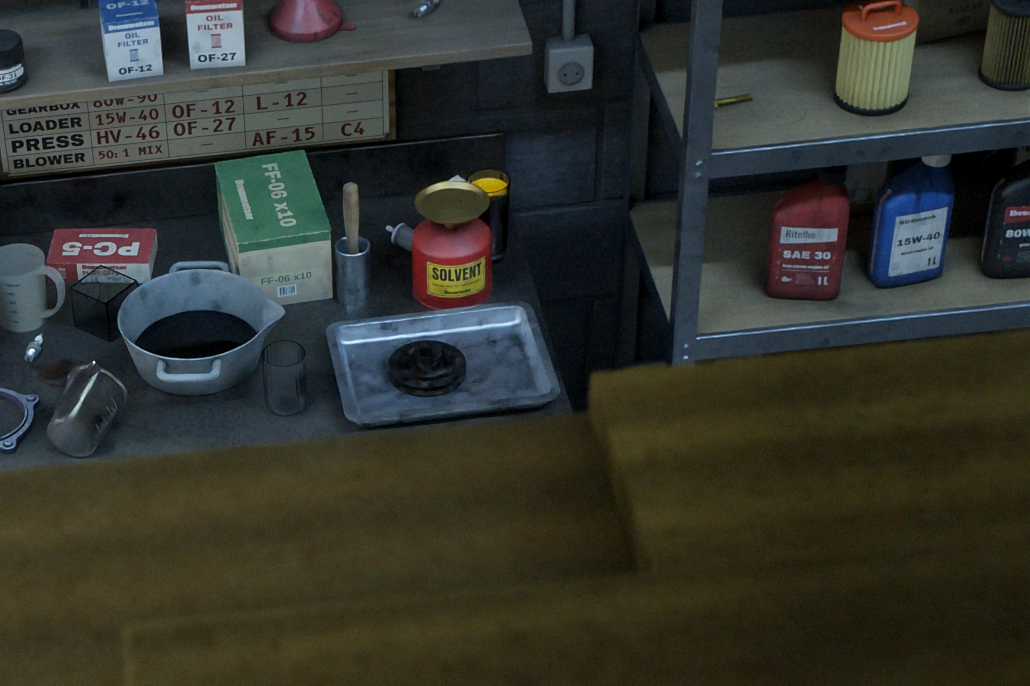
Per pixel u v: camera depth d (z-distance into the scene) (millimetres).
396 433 878
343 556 833
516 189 4285
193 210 4263
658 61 3966
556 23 4079
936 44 3922
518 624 710
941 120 3765
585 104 4186
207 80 3839
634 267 4370
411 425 3796
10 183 4220
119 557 844
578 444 864
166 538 849
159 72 3850
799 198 3918
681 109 3857
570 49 4059
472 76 4144
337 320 4011
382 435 878
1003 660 681
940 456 810
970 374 839
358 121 4172
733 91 3880
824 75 3888
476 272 3955
